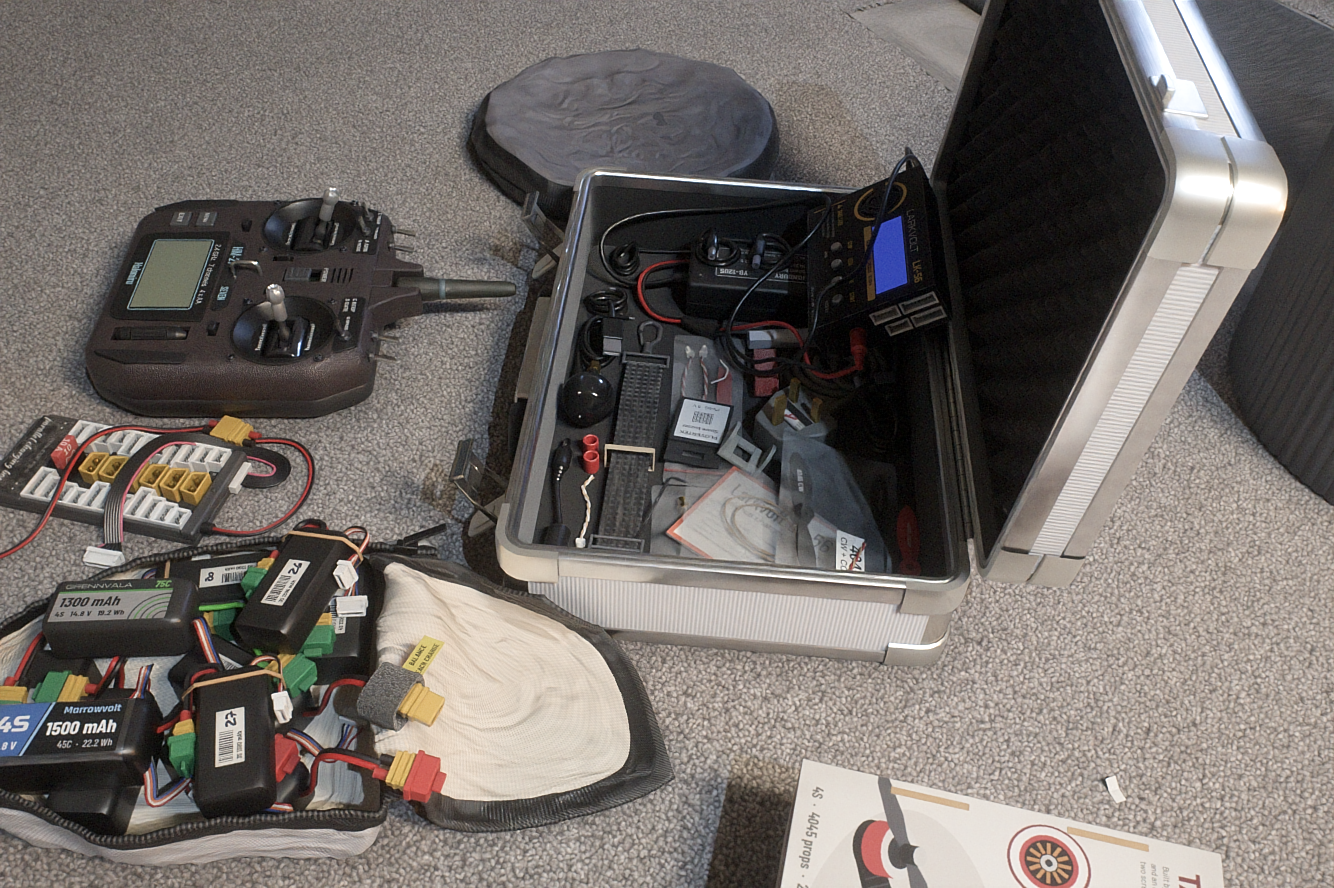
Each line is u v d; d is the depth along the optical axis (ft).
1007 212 2.316
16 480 2.417
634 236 3.045
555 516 2.432
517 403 2.431
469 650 2.175
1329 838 2.042
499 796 2.009
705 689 2.194
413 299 2.701
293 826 1.827
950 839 1.755
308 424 2.619
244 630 2.018
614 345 2.696
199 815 1.971
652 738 2.097
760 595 2.123
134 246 2.755
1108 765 2.121
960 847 1.748
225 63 3.671
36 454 2.468
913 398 2.629
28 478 2.422
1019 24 2.445
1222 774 2.119
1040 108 2.248
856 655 2.228
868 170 3.414
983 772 2.101
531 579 2.124
